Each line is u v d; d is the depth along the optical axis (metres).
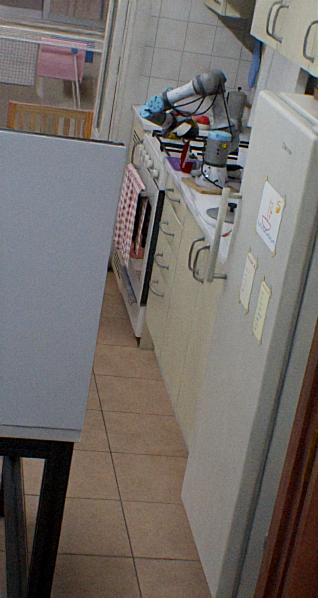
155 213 4.762
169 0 5.460
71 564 3.326
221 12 5.074
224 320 3.337
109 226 2.040
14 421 2.162
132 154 5.297
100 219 2.033
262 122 3.134
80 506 3.639
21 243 2.027
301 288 2.828
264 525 3.071
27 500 3.621
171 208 4.555
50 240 2.033
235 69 5.639
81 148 1.977
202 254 3.924
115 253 5.803
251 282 3.081
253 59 5.509
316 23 3.614
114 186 2.013
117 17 5.689
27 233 2.022
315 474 1.925
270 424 2.966
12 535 3.023
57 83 7.591
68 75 7.184
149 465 3.972
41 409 2.161
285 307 2.828
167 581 3.325
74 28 7.483
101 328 5.111
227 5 5.065
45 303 2.079
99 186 2.009
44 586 2.336
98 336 5.016
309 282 2.811
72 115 5.451
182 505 3.750
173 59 5.572
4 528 3.447
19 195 1.993
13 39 6.909
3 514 3.501
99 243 2.050
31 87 7.574
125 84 5.583
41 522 2.276
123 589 3.251
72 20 7.490
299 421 2.002
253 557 3.106
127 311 5.369
